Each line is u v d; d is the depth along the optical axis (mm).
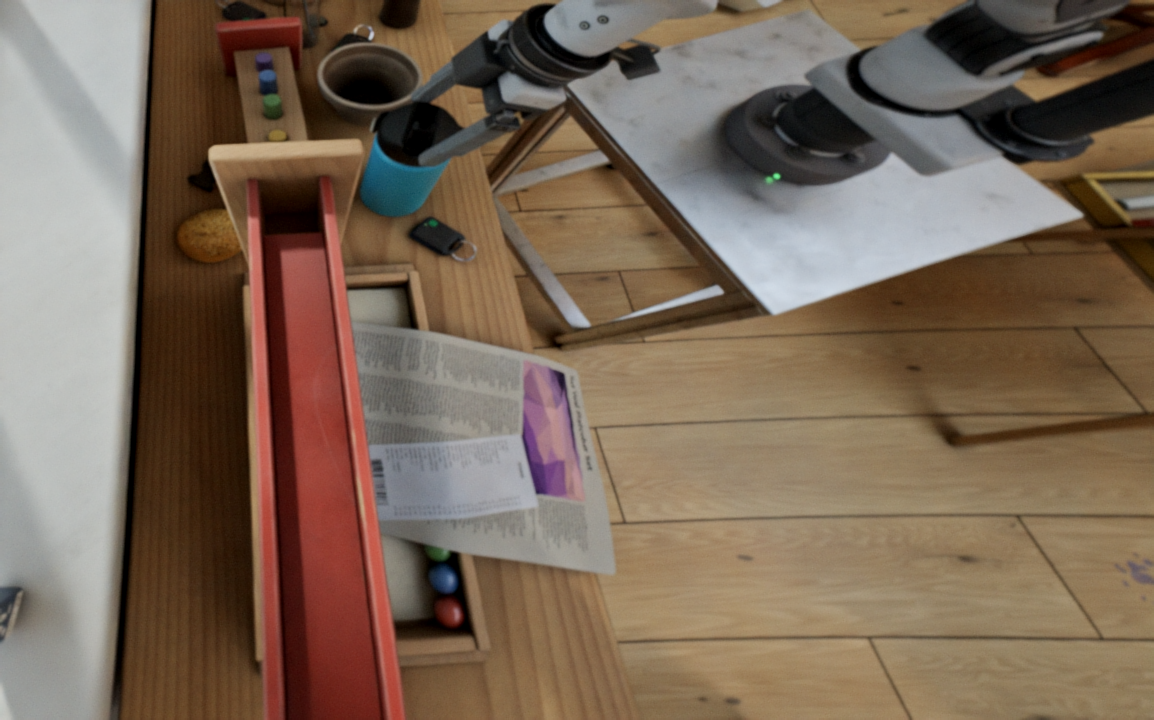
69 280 519
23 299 511
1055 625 1172
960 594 1188
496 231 750
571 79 449
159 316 697
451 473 577
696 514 1238
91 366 484
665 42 1853
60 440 457
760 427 1318
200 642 553
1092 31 596
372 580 232
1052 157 672
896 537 1227
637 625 1153
